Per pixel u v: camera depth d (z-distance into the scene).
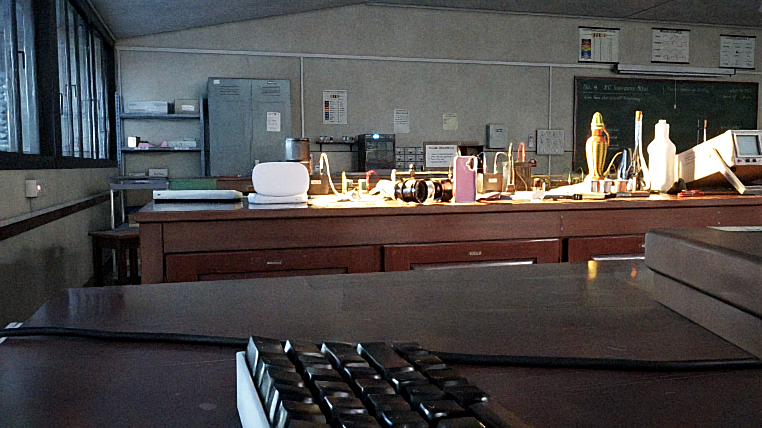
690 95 9.337
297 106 7.858
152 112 7.093
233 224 1.879
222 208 1.913
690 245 0.181
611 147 9.048
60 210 4.214
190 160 7.569
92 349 0.450
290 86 7.335
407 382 0.284
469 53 8.405
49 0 4.066
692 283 0.179
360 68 8.032
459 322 0.520
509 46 8.548
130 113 6.982
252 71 7.685
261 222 1.900
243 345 0.452
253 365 0.300
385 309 0.569
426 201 2.205
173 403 0.347
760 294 0.144
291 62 7.800
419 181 2.060
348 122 8.041
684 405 0.340
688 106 9.342
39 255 3.687
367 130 8.114
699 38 9.336
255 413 0.254
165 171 7.390
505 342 0.461
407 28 8.157
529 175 2.972
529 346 0.451
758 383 0.373
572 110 8.868
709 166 2.710
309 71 7.866
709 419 0.321
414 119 8.269
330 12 7.882
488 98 8.522
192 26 7.389
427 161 5.956
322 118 7.950
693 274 0.178
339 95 7.983
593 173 2.630
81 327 0.512
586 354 0.431
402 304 0.589
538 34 8.648
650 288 0.656
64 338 0.480
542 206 2.123
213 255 1.856
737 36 9.496
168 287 0.678
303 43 7.822
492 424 0.241
